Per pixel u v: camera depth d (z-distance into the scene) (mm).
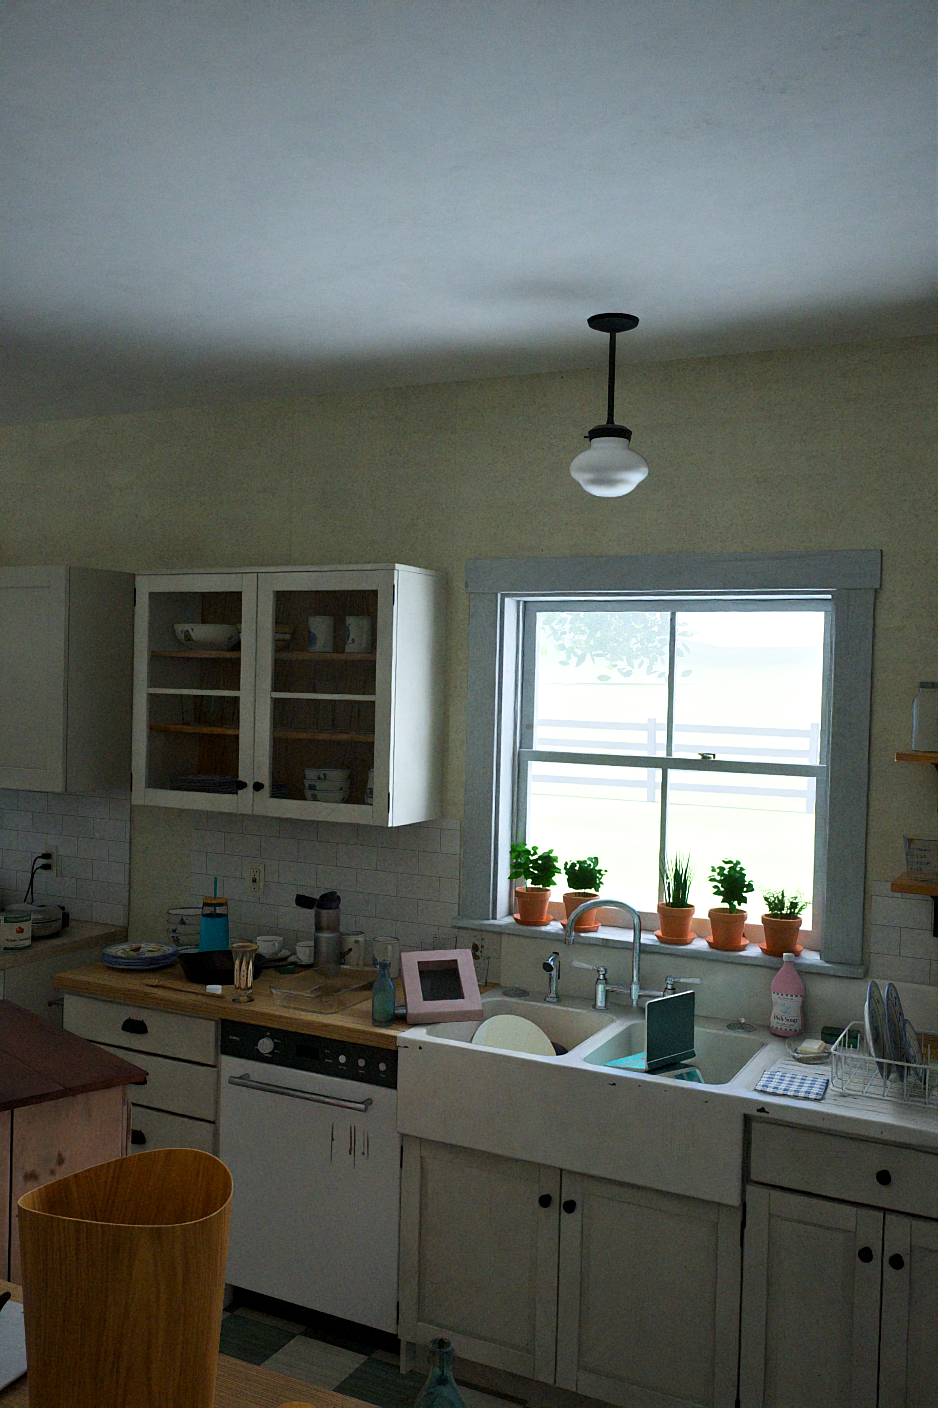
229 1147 3472
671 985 3391
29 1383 1431
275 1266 3405
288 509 4080
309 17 1719
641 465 3057
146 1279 1377
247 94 1952
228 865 4198
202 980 3631
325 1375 3224
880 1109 2727
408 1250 3205
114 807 4427
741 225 2454
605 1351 2965
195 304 3072
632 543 3541
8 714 4221
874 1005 2941
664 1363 2898
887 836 3232
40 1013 4051
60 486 4538
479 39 1767
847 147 2088
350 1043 3282
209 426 4224
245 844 4165
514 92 1923
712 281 2798
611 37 1752
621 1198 2938
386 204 2391
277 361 3609
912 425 3193
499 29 1738
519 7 1680
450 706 3813
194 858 4264
